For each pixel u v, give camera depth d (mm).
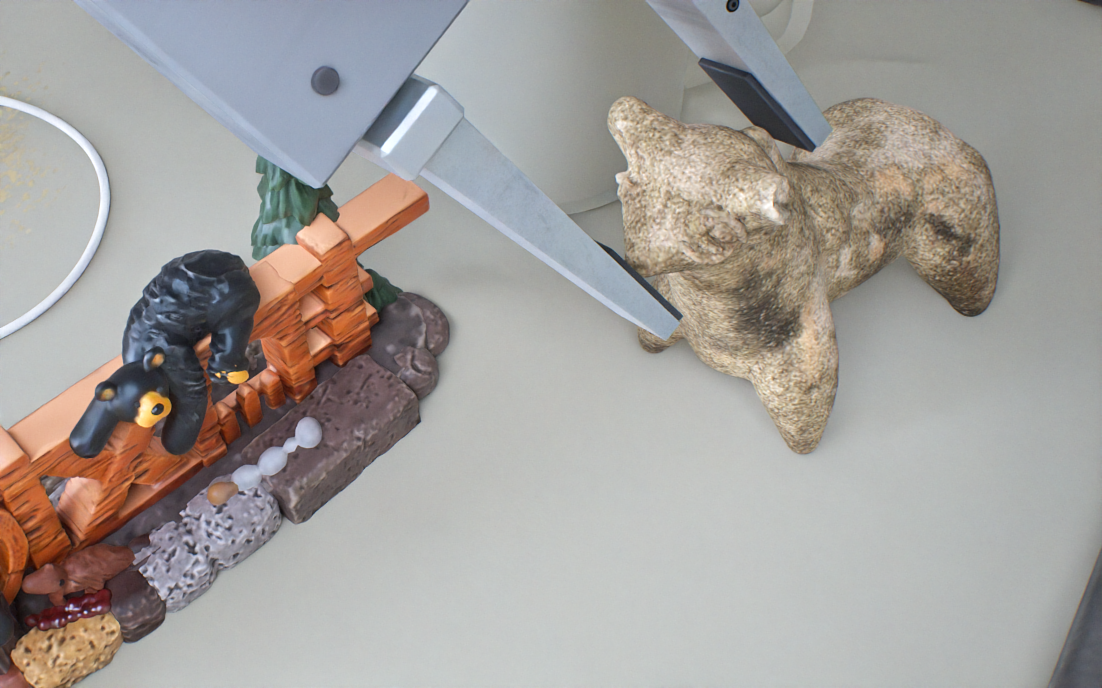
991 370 523
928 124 513
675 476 516
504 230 425
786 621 481
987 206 509
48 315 595
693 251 436
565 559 504
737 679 473
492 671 485
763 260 453
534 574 503
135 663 504
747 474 513
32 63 679
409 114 381
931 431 513
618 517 510
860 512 499
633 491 515
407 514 522
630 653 482
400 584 507
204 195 619
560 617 493
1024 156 573
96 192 629
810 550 494
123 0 344
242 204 614
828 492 505
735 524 503
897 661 469
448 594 503
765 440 519
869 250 497
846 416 520
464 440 536
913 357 530
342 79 371
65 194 630
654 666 479
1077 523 487
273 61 362
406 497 526
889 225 499
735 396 531
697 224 431
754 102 438
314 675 493
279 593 512
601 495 516
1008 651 466
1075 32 605
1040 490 495
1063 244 548
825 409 499
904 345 533
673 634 484
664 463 520
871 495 502
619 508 512
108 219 619
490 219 418
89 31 686
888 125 513
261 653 500
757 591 488
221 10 353
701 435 524
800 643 477
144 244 609
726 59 430
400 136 381
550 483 521
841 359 533
